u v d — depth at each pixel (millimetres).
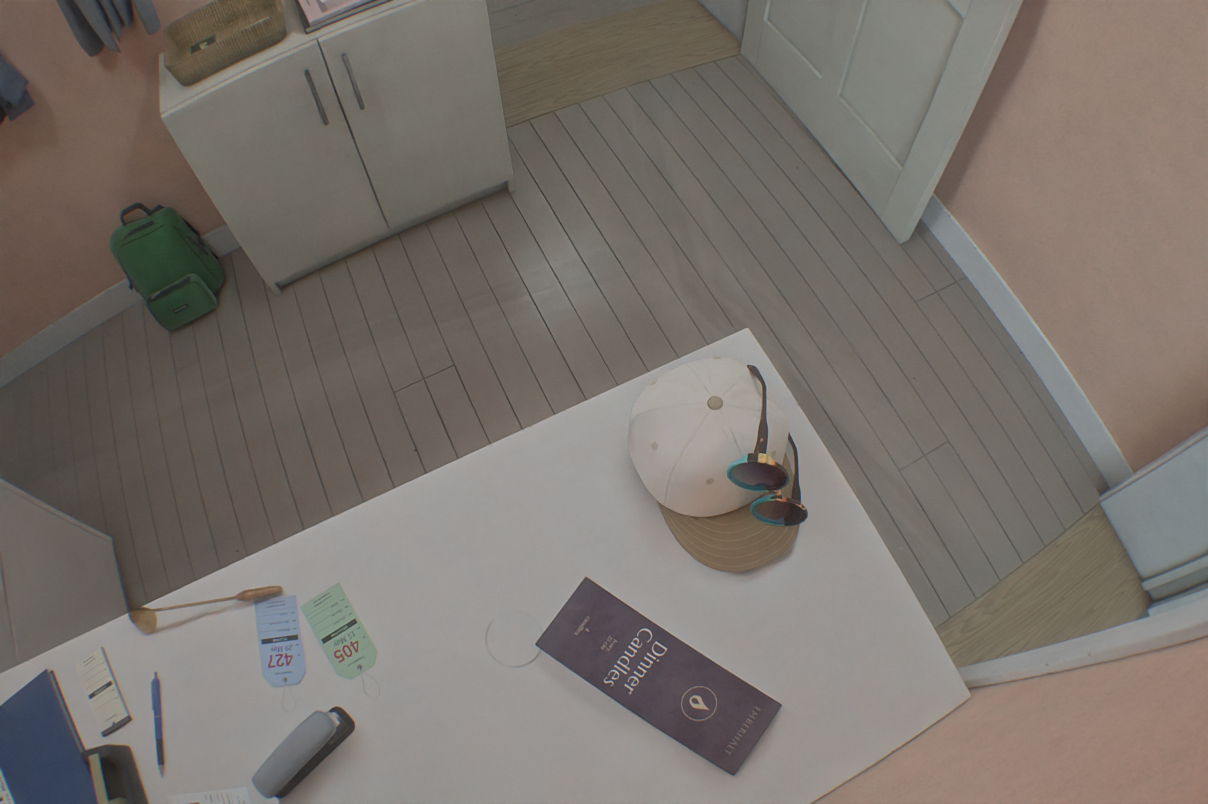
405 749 745
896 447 1867
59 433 1851
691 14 2606
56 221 1613
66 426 1862
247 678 768
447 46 1590
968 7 1404
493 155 1998
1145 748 330
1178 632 440
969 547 1751
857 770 738
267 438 1860
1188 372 1406
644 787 734
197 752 723
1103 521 1772
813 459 896
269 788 675
